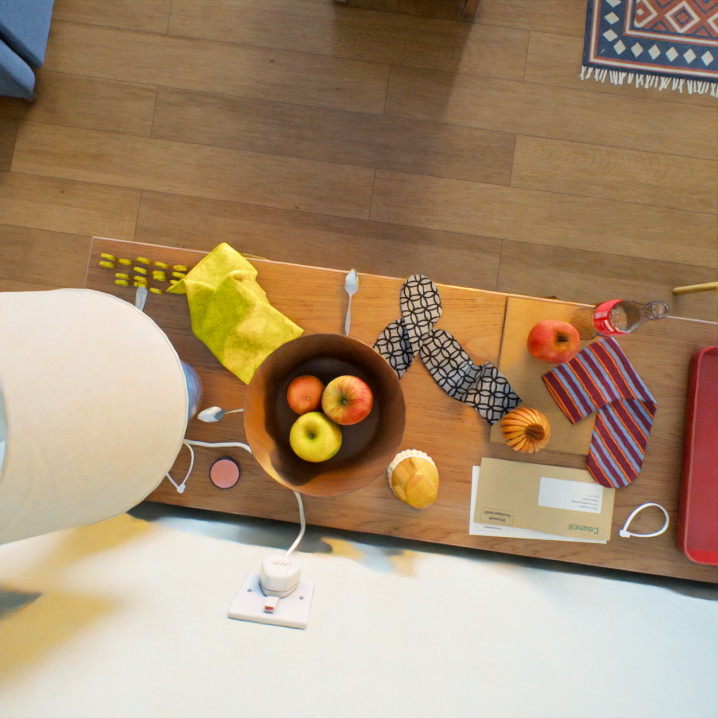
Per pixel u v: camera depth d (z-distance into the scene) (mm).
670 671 458
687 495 646
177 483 677
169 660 373
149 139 1473
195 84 1479
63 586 457
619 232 1453
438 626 481
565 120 1468
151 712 318
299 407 626
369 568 597
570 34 1479
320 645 420
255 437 617
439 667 413
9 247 1462
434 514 673
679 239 1452
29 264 1460
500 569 655
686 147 1463
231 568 544
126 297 688
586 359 672
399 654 424
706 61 1465
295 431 605
